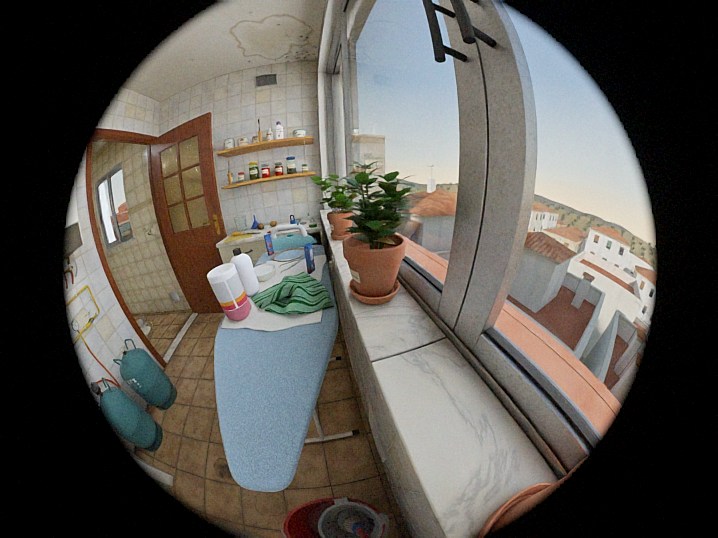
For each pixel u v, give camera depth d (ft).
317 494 1.351
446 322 0.791
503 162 0.382
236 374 0.890
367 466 1.846
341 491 1.433
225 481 1.127
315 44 2.624
